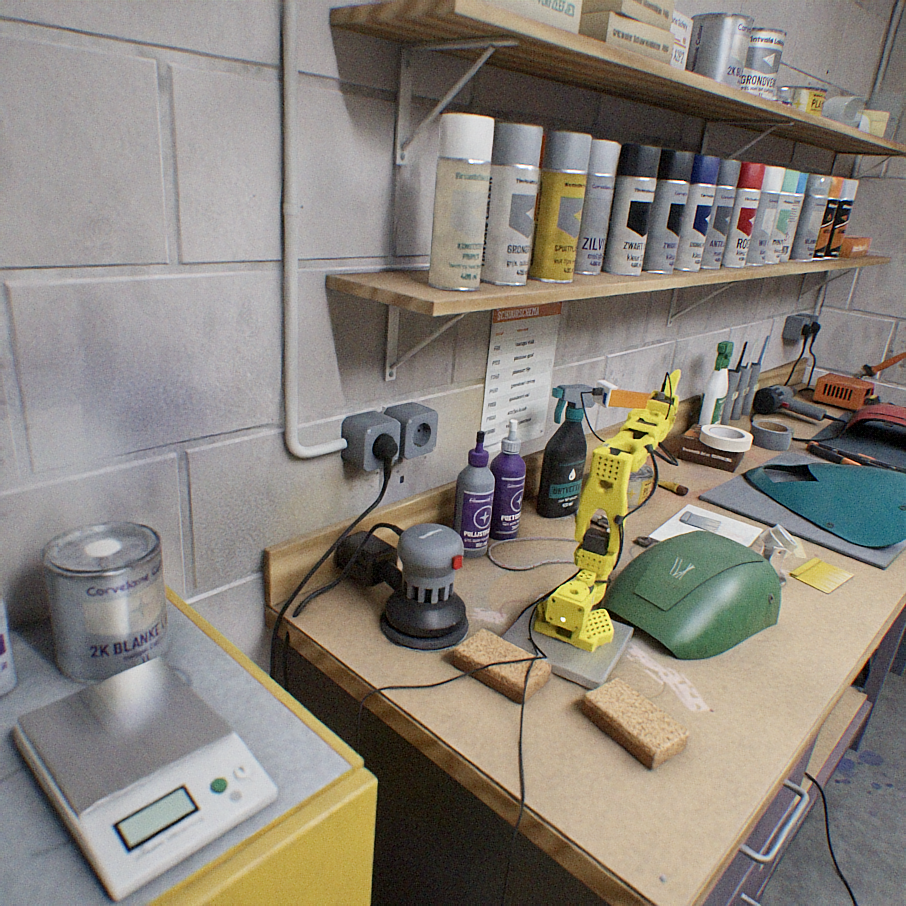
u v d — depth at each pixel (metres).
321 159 0.878
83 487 0.789
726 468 1.667
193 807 0.560
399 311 1.052
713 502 1.482
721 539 1.121
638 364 1.647
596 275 1.156
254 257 0.853
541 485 1.353
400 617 0.962
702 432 1.674
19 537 0.756
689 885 0.666
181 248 0.787
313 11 0.812
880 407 1.919
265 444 0.951
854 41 1.980
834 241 1.891
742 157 1.715
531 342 1.309
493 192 0.932
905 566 1.297
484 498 1.157
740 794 0.772
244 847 0.564
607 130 1.292
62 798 0.551
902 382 2.380
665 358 1.739
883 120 1.892
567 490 1.349
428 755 0.835
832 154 2.131
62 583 0.666
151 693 0.655
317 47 0.829
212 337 0.847
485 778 0.772
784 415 2.140
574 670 0.918
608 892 0.681
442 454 1.229
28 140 0.653
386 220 0.981
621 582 1.075
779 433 1.816
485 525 1.181
